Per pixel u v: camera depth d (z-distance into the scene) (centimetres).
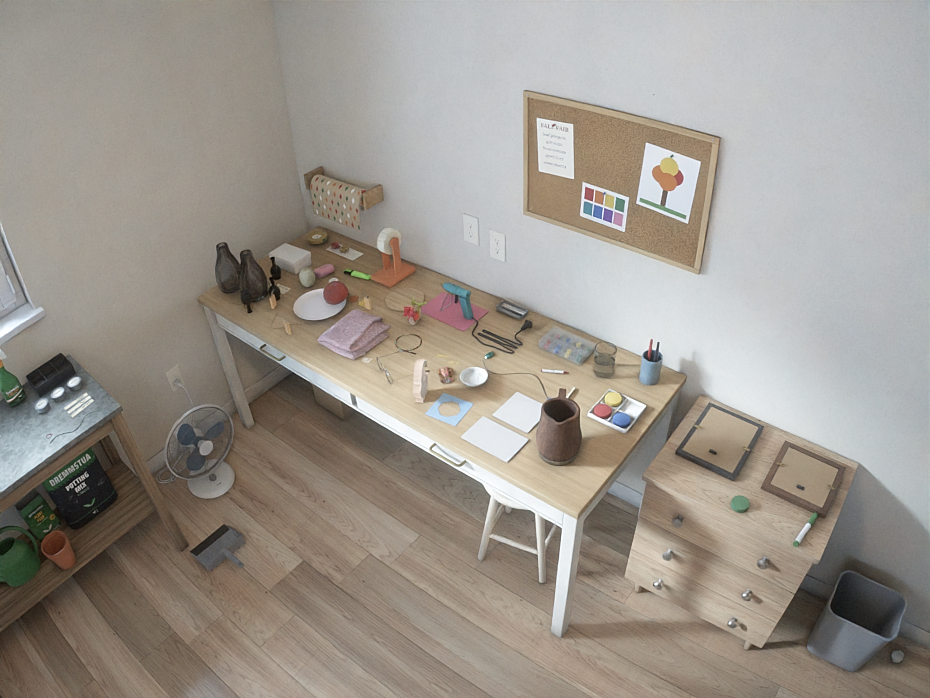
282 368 341.2
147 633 230.6
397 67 232.3
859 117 144.3
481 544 251.9
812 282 176.5
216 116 256.7
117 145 226.3
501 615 238.0
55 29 187.0
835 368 184.6
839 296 172.9
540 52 193.8
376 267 281.9
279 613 240.0
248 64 258.2
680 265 200.8
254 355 324.0
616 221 208.2
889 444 183.3
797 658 212.6
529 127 210.0
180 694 211.4
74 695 206.6
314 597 245.7
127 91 220.4
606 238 213.5
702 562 201.4
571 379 223.7
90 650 222.4
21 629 226.5
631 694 210.0
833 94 145.7
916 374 166.9
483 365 231.0
